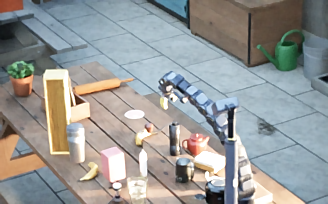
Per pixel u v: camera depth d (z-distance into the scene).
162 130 4.495
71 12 8.298
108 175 3.936
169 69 7.042
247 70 6.980
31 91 4.950
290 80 6.786
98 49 7.460
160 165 4.177
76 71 5.196
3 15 6.094
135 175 4.101
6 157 4.899
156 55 7.308
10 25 6.375
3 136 4.840
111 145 4.368
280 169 5.585
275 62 6.906
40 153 4.319
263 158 5.716
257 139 5.951
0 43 7.646
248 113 6.302
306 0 7.111
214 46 7.444
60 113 4.216
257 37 6.914
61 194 5.393
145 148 4.330
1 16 6.077
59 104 4.195
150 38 7.649
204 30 7.484
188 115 6.303
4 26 7.676
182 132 4.469
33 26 6.759
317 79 6.588
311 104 6.402
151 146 4.356
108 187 4.012
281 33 7.023
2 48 7.542
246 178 3.652
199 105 3.625
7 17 6.055
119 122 4.589
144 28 7.868
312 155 5.734
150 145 4.364
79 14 8.243
